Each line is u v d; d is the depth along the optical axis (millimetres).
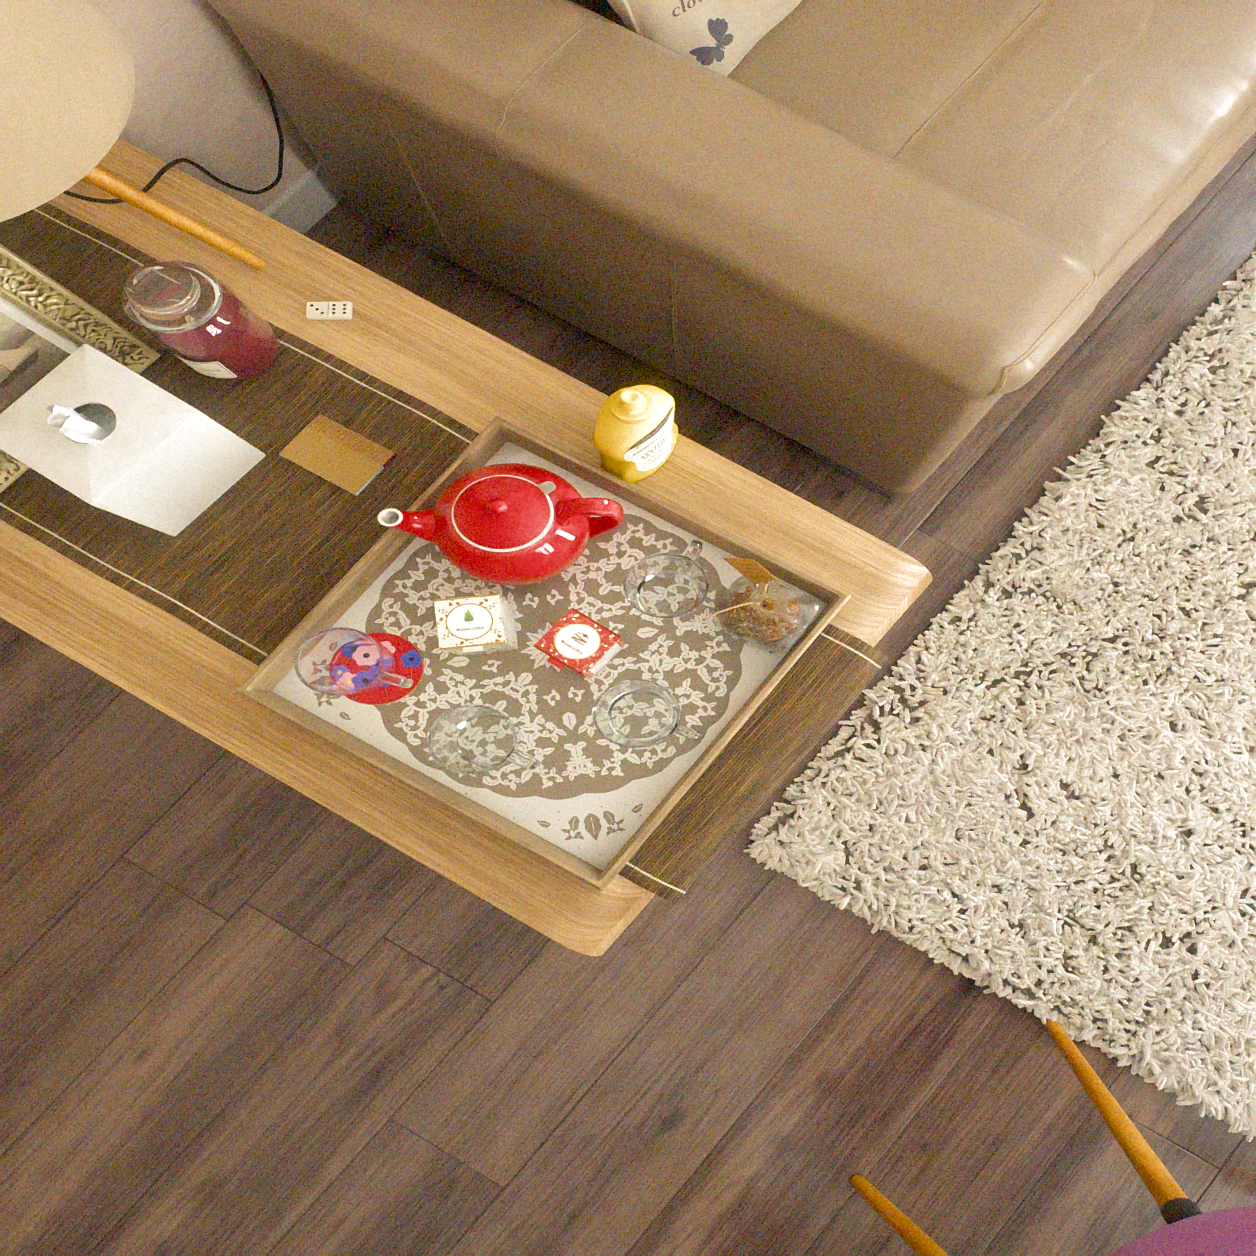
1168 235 1642
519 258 1374
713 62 1130
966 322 971
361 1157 1358
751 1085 1382
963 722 1457
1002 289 975
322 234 1625
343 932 1415
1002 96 1194
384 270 1614
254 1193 1348
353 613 1037
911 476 1386
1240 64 1223
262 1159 1357
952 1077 1386
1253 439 1554
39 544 1061
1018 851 1427
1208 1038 1381
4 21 722
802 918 1426
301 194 1552
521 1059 1385
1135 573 1503
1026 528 1533
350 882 1428
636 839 951
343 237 1625
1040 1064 1391
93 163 826
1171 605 1496
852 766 1440
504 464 981
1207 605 1499
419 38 1019
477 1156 1360
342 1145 1361
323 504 1071
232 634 1043
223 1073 1377
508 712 1019
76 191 1142
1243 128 1245
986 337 970
